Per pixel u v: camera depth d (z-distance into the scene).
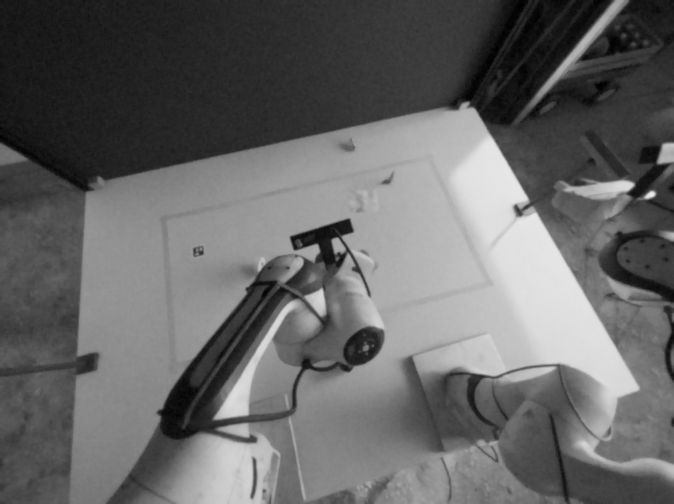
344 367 0.733
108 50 0.677
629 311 1.771
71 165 0.965
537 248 0.970
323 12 0.726
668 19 2.785
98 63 0.698
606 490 0.380
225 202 1.038
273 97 0.926
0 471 1.484
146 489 0.191
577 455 0.409
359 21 0.771
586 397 0.455
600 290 1.819
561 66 1.791
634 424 1.554
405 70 0.967
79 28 0.623
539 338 0.865
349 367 0.710
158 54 0.715
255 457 0.673
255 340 0.266
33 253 1.922
